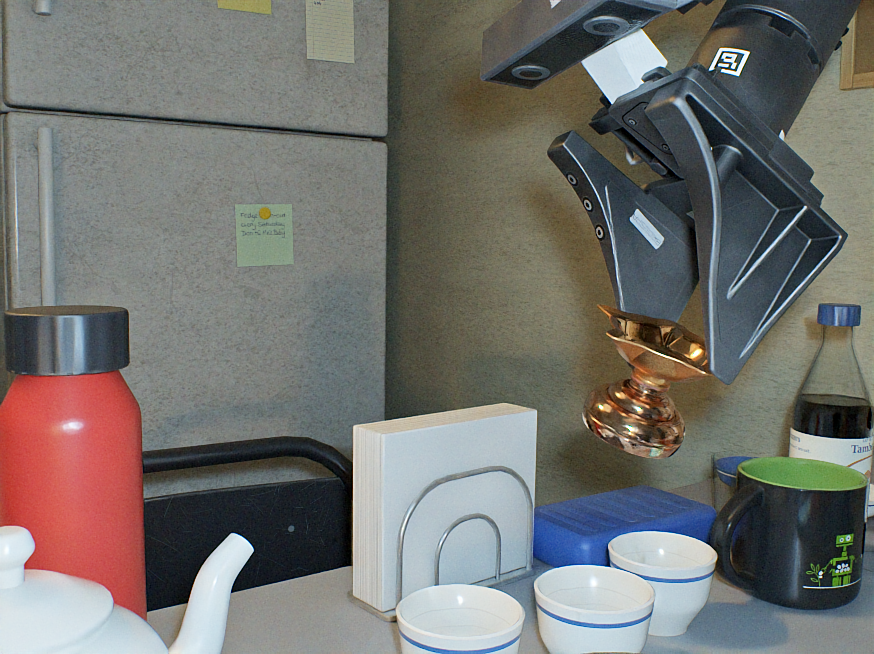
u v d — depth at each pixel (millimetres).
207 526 871
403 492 587
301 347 1619
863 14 1086
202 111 1468
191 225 1476
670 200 426
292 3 1546
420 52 1914
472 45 1762
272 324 1581
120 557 438
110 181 1391
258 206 1542
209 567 414
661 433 386
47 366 417
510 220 1690
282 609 596
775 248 357
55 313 421
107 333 430
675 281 432
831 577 591
